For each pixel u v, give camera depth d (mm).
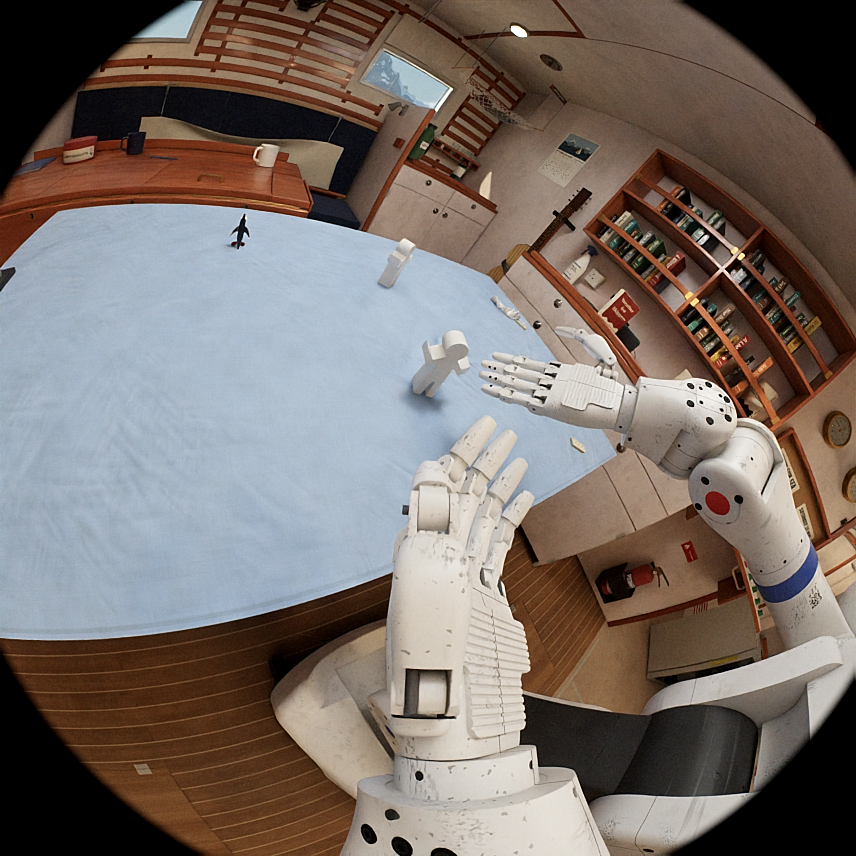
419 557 62
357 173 1550
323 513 261
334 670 449
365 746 328
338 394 351
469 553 147
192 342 267
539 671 965
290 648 635
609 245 1082
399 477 332
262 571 199
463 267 955
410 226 1607
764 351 695
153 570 142
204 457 219
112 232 238
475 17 501
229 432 247
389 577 948
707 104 297
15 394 84
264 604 184
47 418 114
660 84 384
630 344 1100
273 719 462
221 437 240
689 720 101
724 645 873
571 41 433
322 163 1311
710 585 889
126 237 256
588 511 1075
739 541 163
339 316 437
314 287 446
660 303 947
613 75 523
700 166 661
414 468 351
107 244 225
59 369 136
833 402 424
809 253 381
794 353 571
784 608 107
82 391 153
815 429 510
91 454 143
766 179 354
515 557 1295
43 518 84
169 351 242
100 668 235
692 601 946
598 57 453
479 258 1914
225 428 247
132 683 281
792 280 485
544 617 1163
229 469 229
